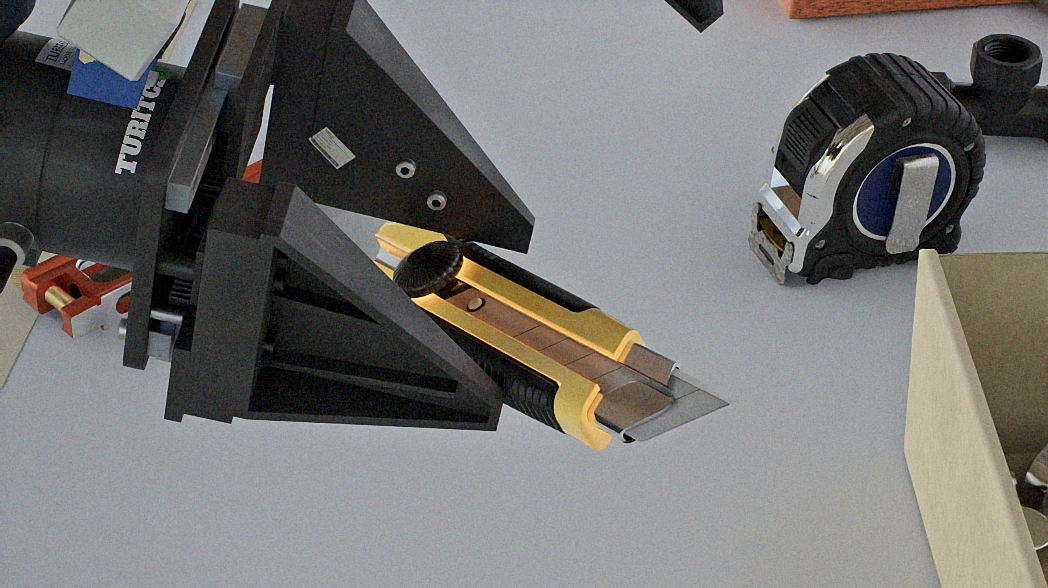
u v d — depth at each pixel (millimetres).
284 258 644
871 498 879
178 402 660
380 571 840
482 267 731
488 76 1110
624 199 1032
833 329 961
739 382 932
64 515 859
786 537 860
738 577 843
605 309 967
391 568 841
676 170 1051
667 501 874
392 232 773
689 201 1032
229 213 629
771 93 1105
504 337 695
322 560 844
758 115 1090
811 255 969
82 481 874
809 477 887
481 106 1089
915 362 863
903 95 948
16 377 921
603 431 658
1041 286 855
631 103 1095
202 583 833
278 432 899
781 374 937
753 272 991
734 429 909
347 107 724
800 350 949
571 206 1026
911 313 971
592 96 1099
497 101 1093
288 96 724
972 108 1061
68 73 670
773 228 993
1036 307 861
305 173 740
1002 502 735
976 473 769
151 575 835
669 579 841
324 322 665
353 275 642
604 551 852
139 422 902
